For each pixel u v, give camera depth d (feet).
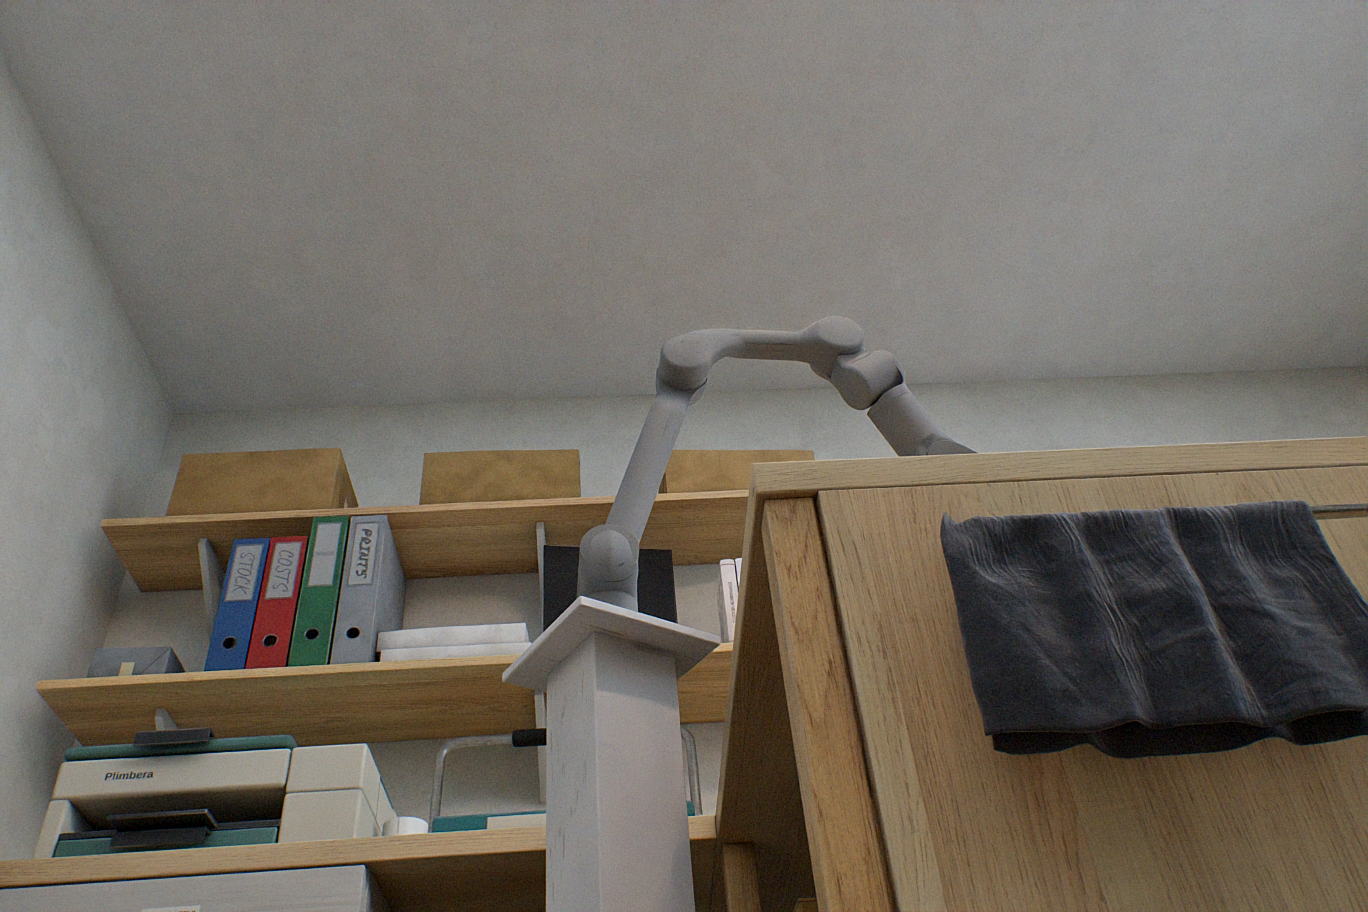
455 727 7.830
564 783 3.610
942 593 3.055
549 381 9.970
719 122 8.116
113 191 8.161
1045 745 2.662
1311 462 3.396
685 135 8.176
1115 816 2.655
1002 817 2.647
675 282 9.220
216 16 7.240
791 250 9.060
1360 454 3.422
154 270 8.723
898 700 2.840
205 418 9.874
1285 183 8.933
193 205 8.304
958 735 2.781
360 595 7.584
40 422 7.588
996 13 7.642
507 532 8.458
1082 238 9.200
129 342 9.064
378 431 9.822
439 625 8.556
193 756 5.696
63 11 7.139
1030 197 8.843
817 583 3.098
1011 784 2.701
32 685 7.336
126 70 7.470
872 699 2.841
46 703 7.505
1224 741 2.680
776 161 8.406
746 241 8.955
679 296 9.337
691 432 9.900
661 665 3.866
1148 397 10.313
